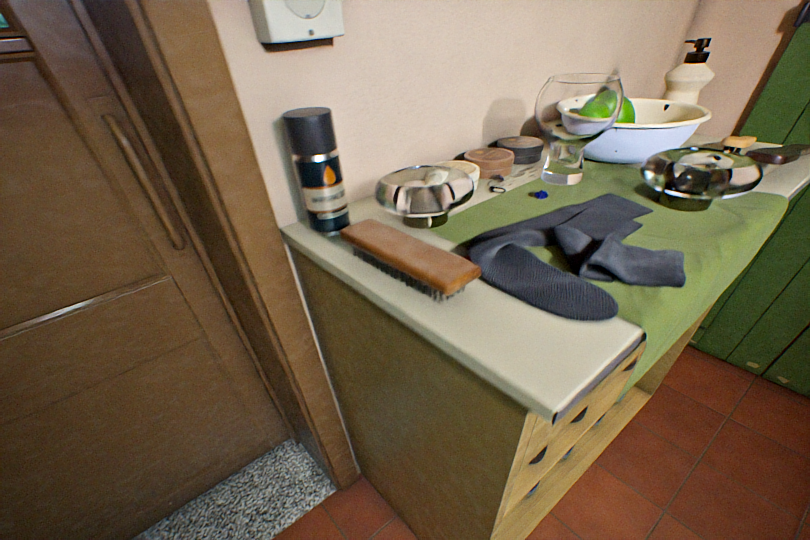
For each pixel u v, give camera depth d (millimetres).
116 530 894
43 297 589
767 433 1077
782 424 1096
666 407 1159
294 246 510
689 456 1035
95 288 628
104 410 737
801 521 901
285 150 475
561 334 328
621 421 1039
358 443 854
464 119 638
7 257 540
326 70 457
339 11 399
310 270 521
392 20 477
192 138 401
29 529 764
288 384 712
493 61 614
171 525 967
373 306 424
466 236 470
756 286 1103
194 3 340
